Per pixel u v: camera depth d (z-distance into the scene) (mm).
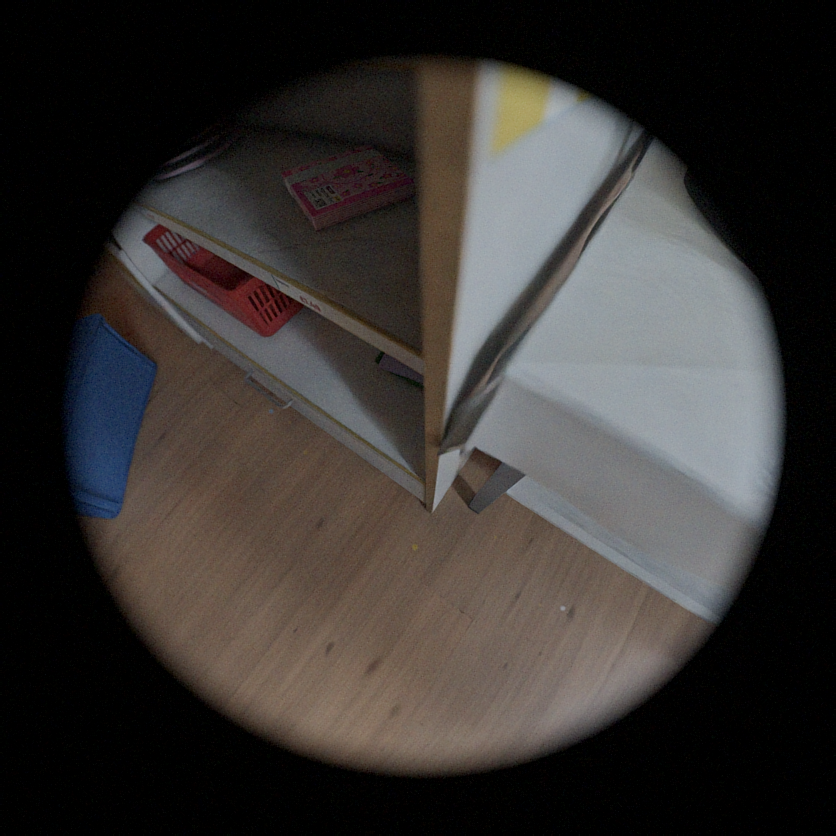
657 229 268
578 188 235
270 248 421
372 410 646
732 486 168
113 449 885
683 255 253
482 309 188
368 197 425
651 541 234
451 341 169
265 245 424
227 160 553
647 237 262
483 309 190
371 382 674
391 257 405
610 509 240
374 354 703
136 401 1000
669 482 189
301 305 748
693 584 599
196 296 795
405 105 440
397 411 644
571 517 671
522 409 227
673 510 202
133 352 990
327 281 389
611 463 211
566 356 206
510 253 174
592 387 197
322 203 419
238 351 715
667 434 183
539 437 237
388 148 525
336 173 455
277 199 474
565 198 215
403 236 423
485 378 351
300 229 436
